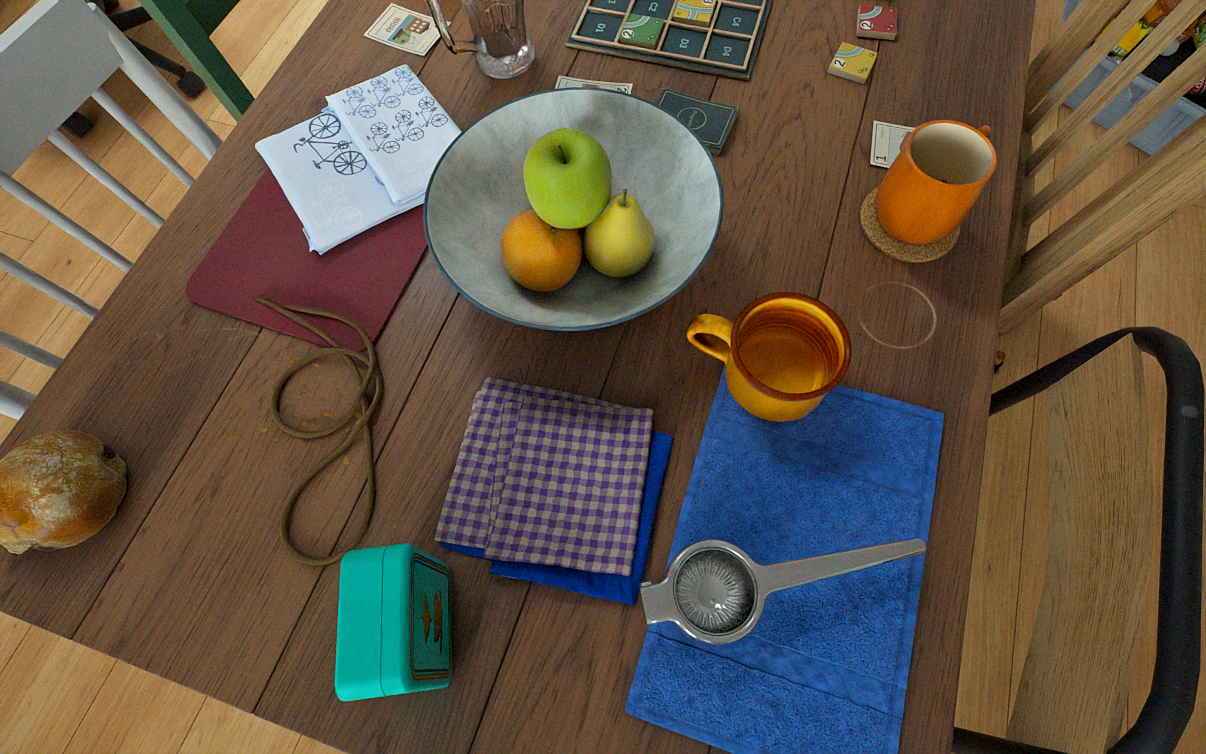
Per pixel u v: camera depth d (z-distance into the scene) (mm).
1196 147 555
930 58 747
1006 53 748
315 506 552
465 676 497
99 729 1153
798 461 555
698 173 600
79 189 1647
